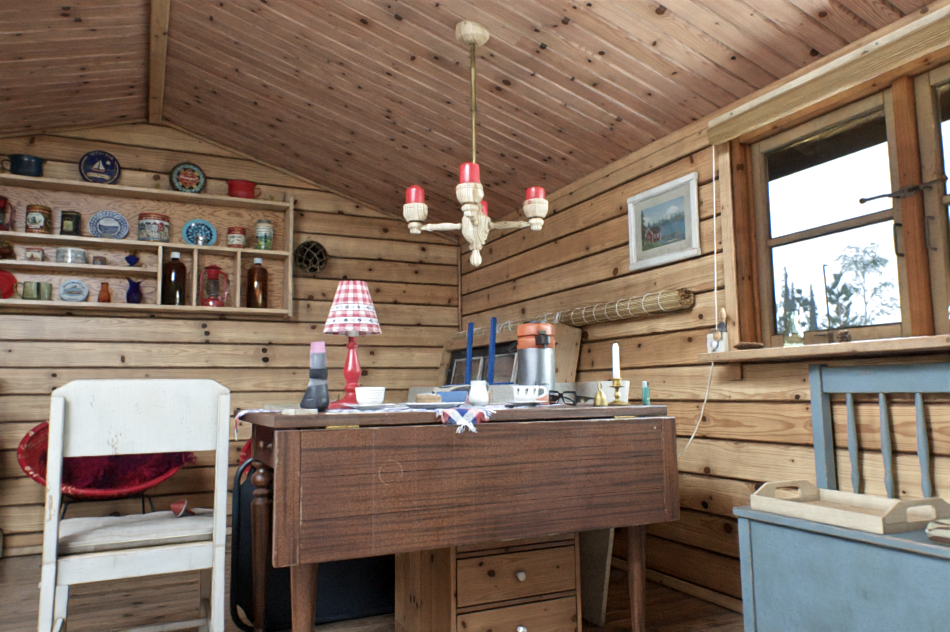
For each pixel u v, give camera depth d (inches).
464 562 76.11
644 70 99.21
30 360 144.19
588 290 133.67
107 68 130.58
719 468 102.03
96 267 145.57
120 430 69.59
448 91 117.58
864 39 83.00
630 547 81.77
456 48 105.33
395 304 179.80
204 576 84.75
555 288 144.44
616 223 126.46
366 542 64.93
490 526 70.48
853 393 83.33
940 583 59.38
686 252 108.63
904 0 76.59
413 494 67.36
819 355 82.95
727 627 91.78
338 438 64.81
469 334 151.71
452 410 71.07
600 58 99.33
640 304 114.08
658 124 111.83
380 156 149.90
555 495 74.08
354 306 84.29
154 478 132.74
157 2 110.55
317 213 173.27
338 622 95.86
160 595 110.40
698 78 97.98
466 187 87.73
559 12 91.93
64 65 125.12
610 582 113.75
